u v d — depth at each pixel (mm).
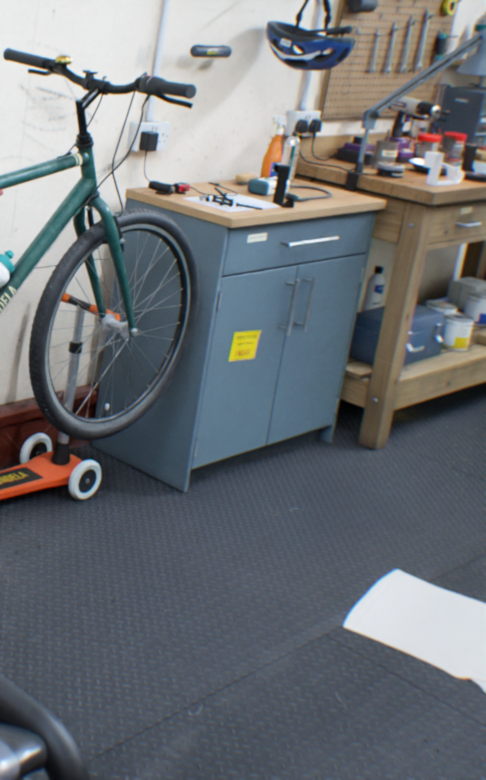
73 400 3539
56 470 3545
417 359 4404
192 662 2799
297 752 2541
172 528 3426
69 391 3523
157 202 3609
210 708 2642
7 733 1453
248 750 2525
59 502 3501
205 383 3581
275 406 3880
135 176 3805
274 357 3799
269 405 3855
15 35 3304
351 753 2564
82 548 3252
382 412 4138
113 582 3099
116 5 3540
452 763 2583
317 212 3703
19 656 2739
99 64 3558
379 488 3871
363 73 4473
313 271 3818
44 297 3028
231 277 3526
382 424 4156
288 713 2663
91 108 3585
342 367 4101
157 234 3259
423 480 3977
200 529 3441
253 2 3970
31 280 3606
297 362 3900
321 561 3348
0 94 3323
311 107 4357
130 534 3361
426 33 4652
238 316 3605
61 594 3013
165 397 3671
